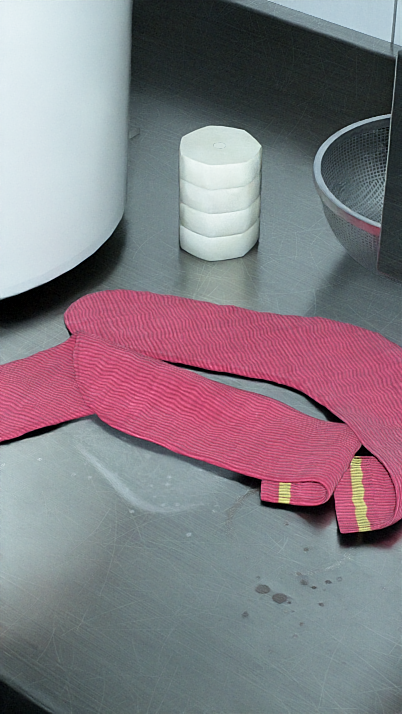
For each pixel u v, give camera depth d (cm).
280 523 87.9
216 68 131.3
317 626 81.8
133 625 81.7
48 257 102.3
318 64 124.6
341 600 83.3
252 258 108.8
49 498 89.2
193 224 107.5
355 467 91.2
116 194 107.0
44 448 92.7
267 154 120.1
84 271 107.3
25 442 93.1
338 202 102.0
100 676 78.9
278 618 82.2
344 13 123.8
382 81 121.4
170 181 116.8
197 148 106.0
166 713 77.1
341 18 124.2
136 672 79.2
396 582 84.4
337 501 88.8
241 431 93.6
